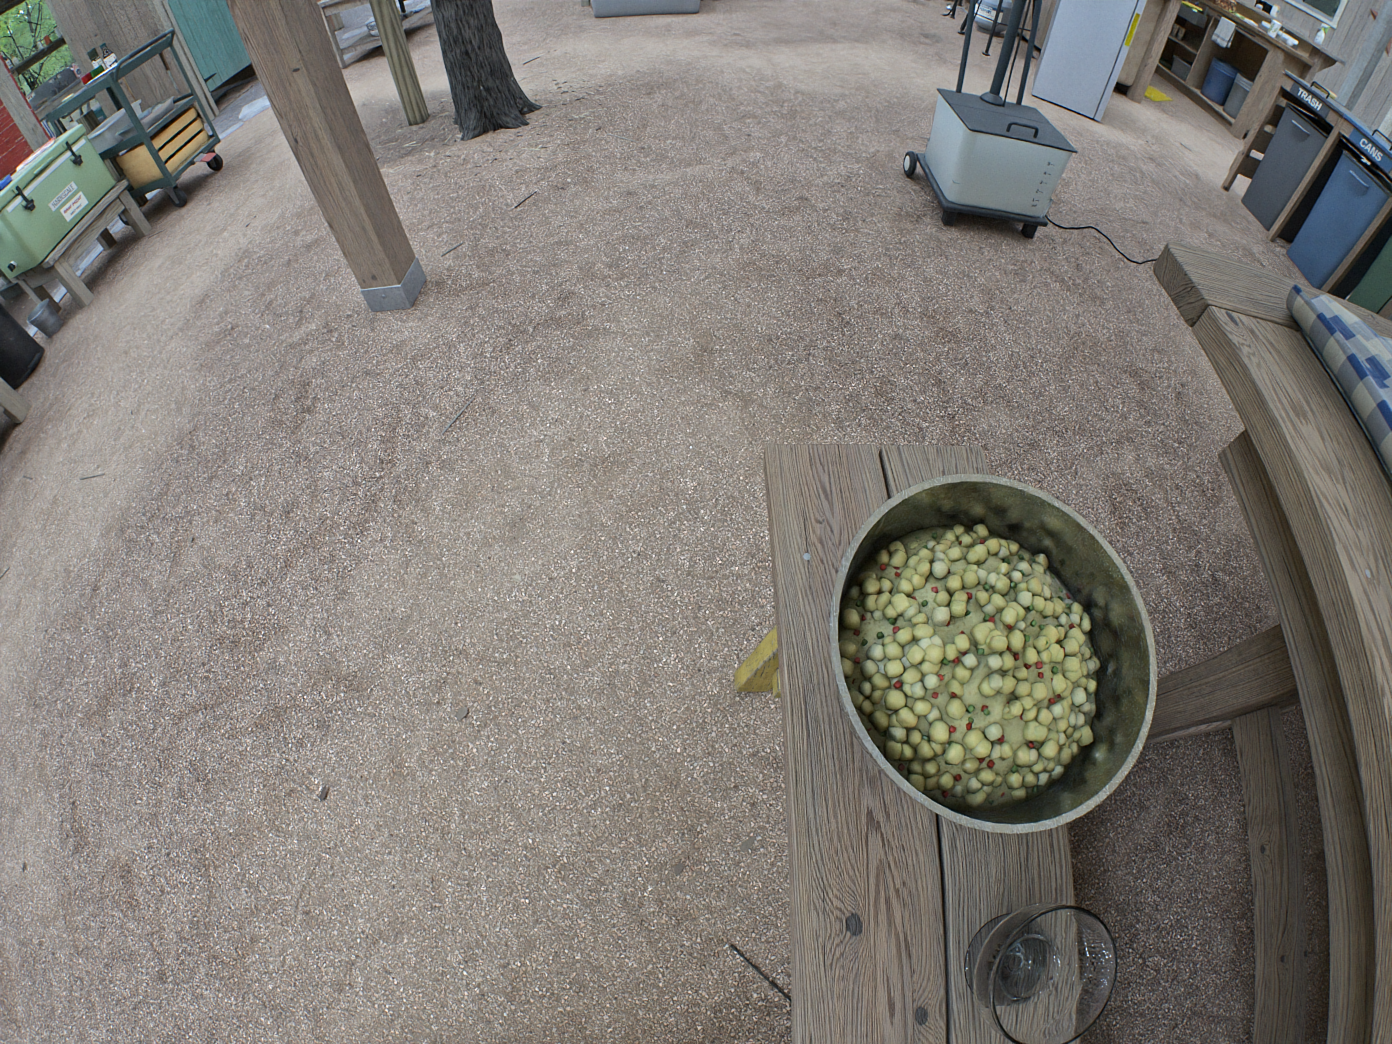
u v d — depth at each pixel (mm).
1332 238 1501
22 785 790
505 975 724
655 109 2197
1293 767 768
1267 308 396
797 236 1635
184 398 1419
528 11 3565
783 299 1479
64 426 1420
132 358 1567
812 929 415
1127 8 1789
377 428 1300
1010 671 410
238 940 707
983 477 481
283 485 1225
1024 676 404
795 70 2483
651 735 934
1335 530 267
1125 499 1134
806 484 646
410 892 789
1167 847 746
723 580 1076
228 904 741
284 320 1563
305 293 1628
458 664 1001
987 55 2894
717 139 2009
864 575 496
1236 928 630
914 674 426
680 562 1098
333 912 759
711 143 1989
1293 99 1533
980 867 430
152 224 2204
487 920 772
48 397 1525
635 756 916
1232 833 731
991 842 440
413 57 3105
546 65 2658
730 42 2775
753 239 1628
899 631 444
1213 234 1824
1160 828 768
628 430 1263
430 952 737
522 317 1476
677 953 747
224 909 735
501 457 1238
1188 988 595
